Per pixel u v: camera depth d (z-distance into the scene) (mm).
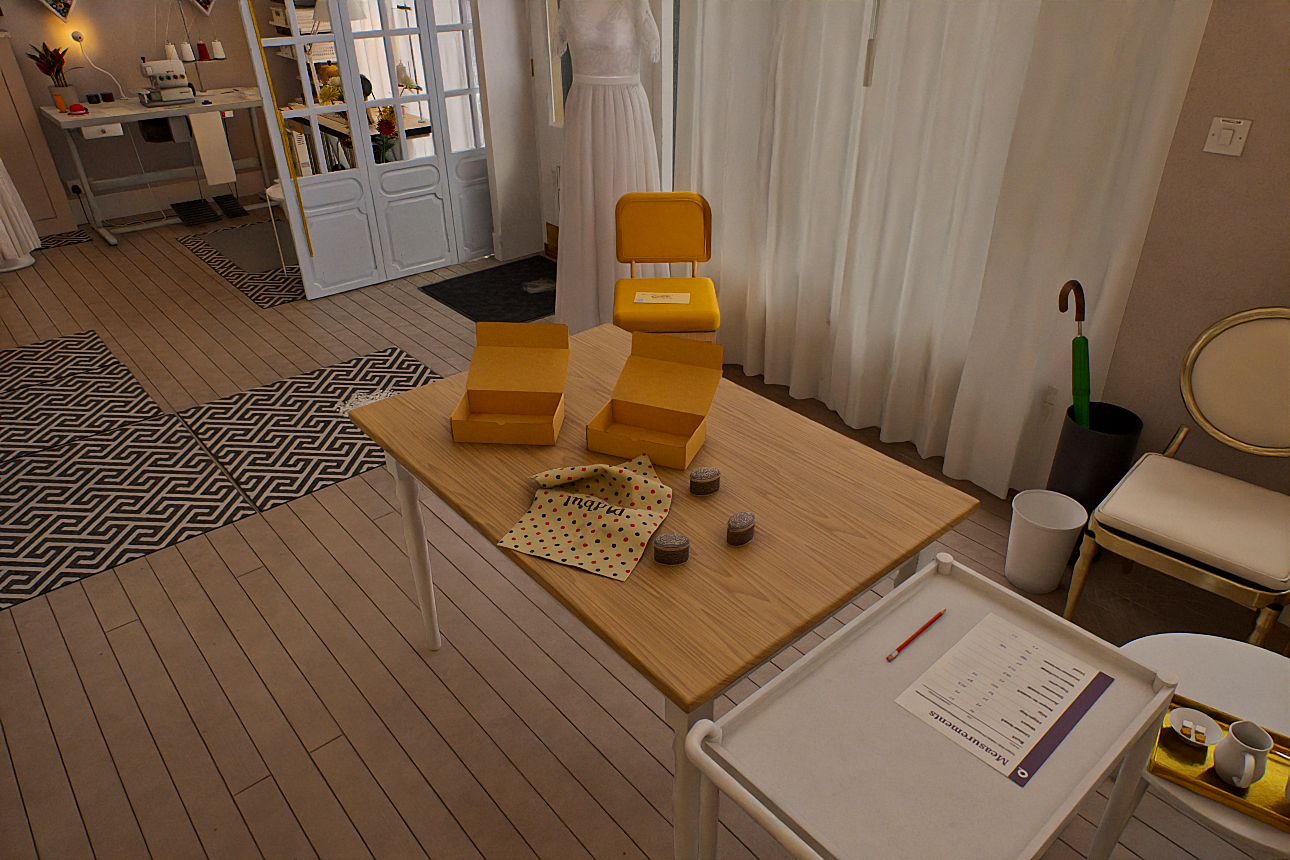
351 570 2771
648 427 2004
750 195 3531
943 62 2656
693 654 1396
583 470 1750
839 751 1294
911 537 1652
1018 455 2986
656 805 2030
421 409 2102
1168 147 2343
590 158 3725
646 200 3568
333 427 3540
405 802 2047
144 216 6064
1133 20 2317
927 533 1662
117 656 2467
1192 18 2191
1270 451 2271
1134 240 2466
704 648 1407
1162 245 2440
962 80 2676
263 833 1986
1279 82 2132
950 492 1779
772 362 3690
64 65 5557
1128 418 2634
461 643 2487
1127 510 2223
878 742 1308
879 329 3210
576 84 3653
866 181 3050
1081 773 1261
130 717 2280
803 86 3143
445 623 2558
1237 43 2168
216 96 5801
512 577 2731
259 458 3343
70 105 5225
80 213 5887
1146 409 2623
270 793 2075
